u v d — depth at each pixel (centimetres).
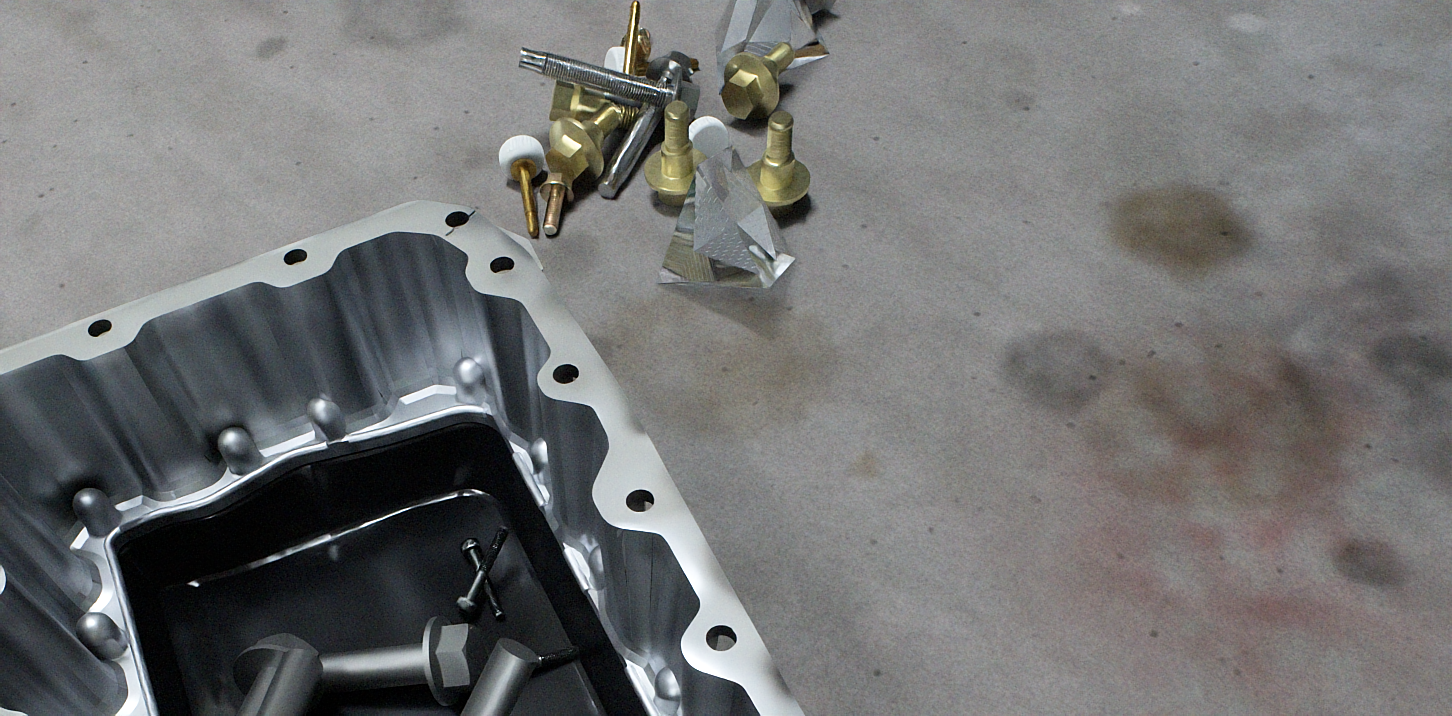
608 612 39.1
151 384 40.1
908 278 52.2
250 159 60.3
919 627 43.5
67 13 68.4
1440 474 44.8
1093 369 48.8
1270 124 55.1
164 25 67.0
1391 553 43.3
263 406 43.8
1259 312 49.6
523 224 56.2
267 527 46.5
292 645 42.1
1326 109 55.2
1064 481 46.2
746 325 51.7
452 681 41.0
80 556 43.1
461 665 40.7
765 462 47.9
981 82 58.4
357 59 63.8
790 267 53.2
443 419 45.5
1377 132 54.1
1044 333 50.0
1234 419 46.9
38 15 68.6
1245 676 41.4
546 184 55.1
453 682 41.0
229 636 45.7
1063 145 55.6
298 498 46.3
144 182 60.2
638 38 59.9
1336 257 50.7
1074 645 42.6
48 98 64.5
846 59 60.2
